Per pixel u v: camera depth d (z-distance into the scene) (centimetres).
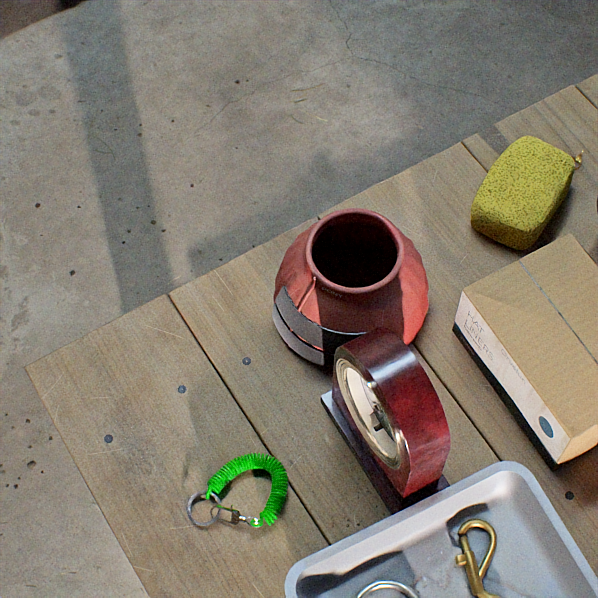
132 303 181.6
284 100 204.6
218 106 203.9
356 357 72.0
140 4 218.7
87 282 183.8
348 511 80.2
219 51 211.4
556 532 75.8
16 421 170.4
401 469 74.2
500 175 91.4
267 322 88.6
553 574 76.9
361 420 78.4
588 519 79.6
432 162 97.1
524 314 80.8
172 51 211.5
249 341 87.7
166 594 76.9
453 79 207.3
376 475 80.3
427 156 197.4
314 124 201.4
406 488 75.7
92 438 83.4
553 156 92.5
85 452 82.8
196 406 84.8
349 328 82.1
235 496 80.9
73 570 157.6
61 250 187.3
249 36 213.5
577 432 75.7
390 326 82.8
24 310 181.0
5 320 180.0
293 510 80.3
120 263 185.8
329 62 209.6
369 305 81.3
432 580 76.9
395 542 78.0
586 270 82.8
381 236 90.1
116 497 80.8
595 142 98.4
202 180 194.8
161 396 85.2
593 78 102.5
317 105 203.9
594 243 92.5
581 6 218.3
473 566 76.5
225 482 80.3
